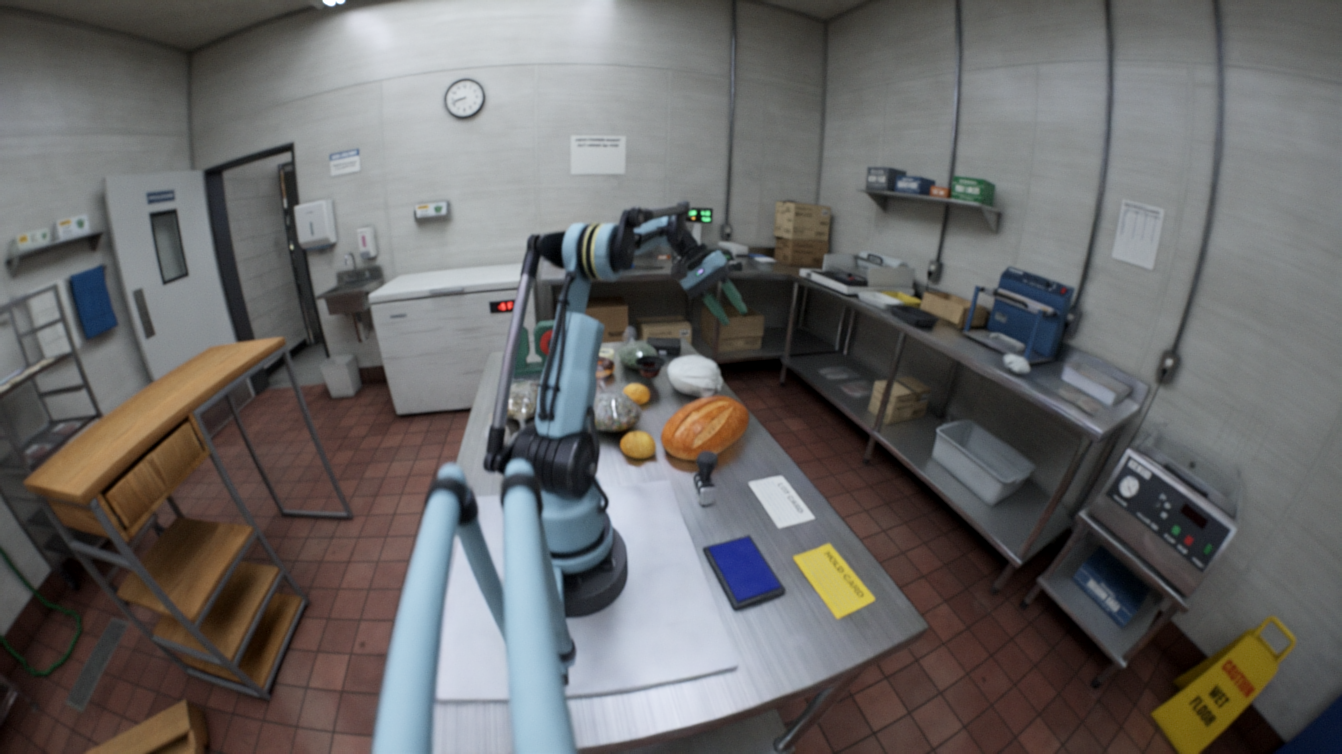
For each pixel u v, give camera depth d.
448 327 2.386
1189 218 0.697
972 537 1.620
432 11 1.952
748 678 0.407
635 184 2.944
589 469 0.432
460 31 2.089
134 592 0.542
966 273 1.996
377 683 0.971
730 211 3.219
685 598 0.508
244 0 1.142
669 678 0.400
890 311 2.005
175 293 1.678
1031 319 1.471
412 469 2.064
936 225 2.155
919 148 2.135
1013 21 1.176
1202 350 0.729
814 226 3.075
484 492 0.700
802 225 3.040
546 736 0.082
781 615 0.489
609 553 0.525
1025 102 1.322
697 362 1.065
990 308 1.863
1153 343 0.958
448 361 2.478
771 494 0.718
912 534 1.693
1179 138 0.632
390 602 1.285
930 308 1.979
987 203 1.646
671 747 0.764
